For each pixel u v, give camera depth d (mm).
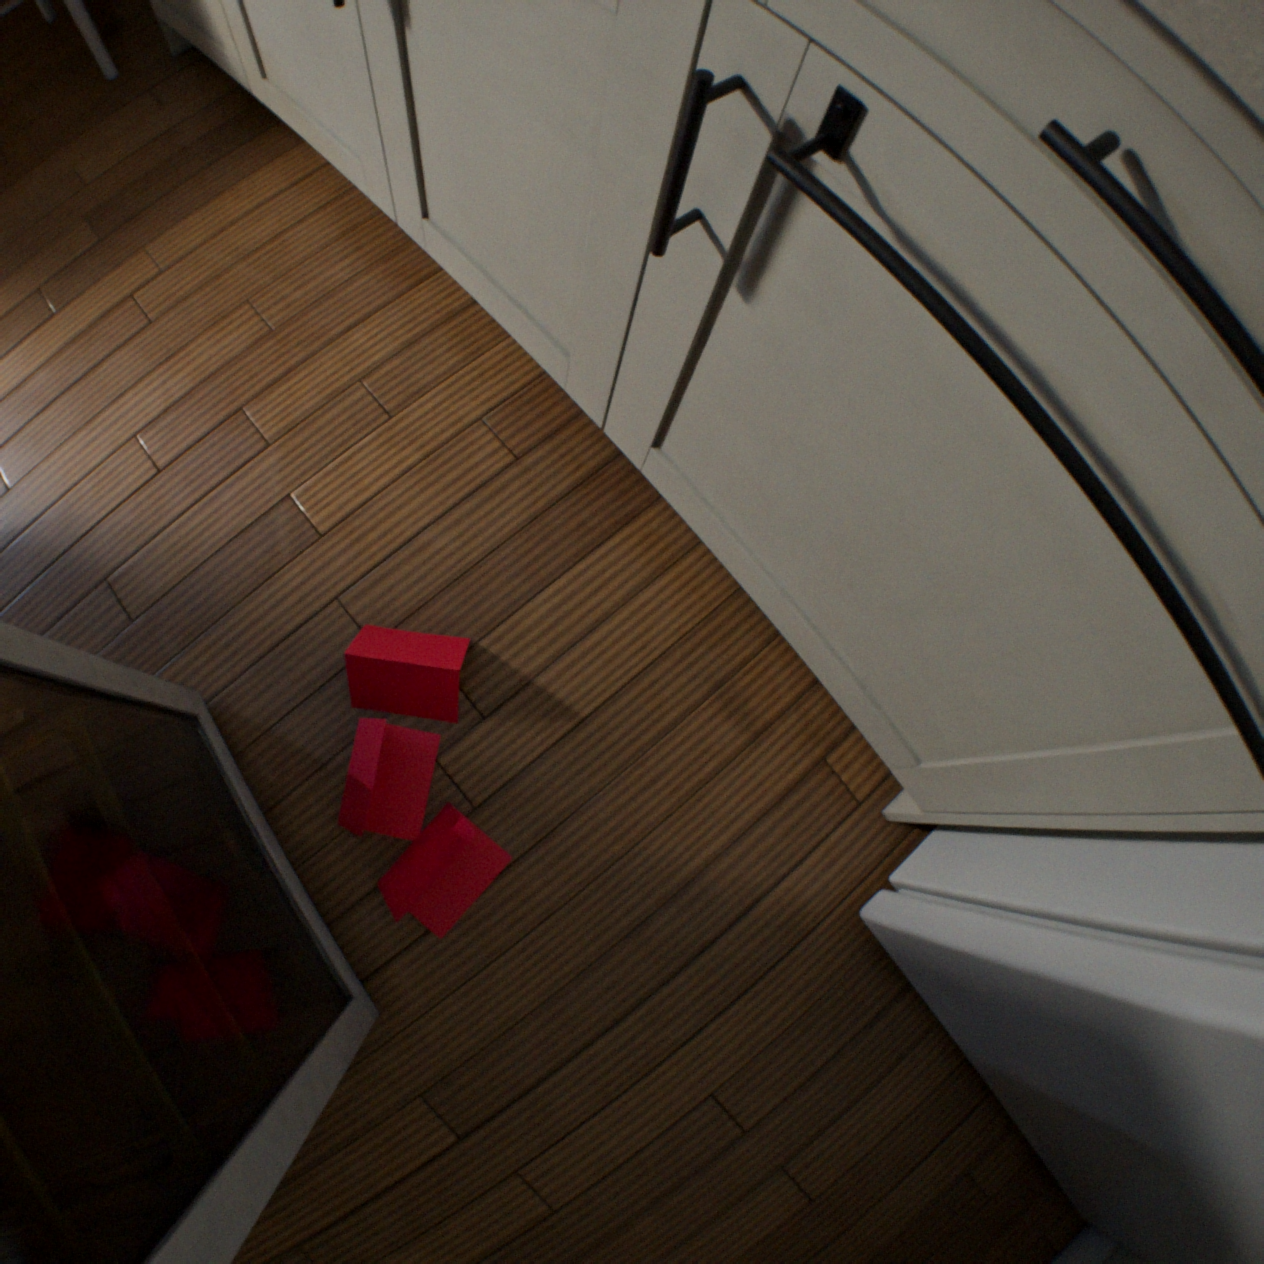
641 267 611
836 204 337
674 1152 876
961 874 759
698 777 964
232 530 1019
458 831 886
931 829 951
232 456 1038
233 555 1012
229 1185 397
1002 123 262
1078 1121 613
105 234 1117
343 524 1020
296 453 1039
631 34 406
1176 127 194
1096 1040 485
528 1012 911
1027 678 536
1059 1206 839
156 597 1002
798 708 980
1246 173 175
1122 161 228
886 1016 906
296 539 1016
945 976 734
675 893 948
